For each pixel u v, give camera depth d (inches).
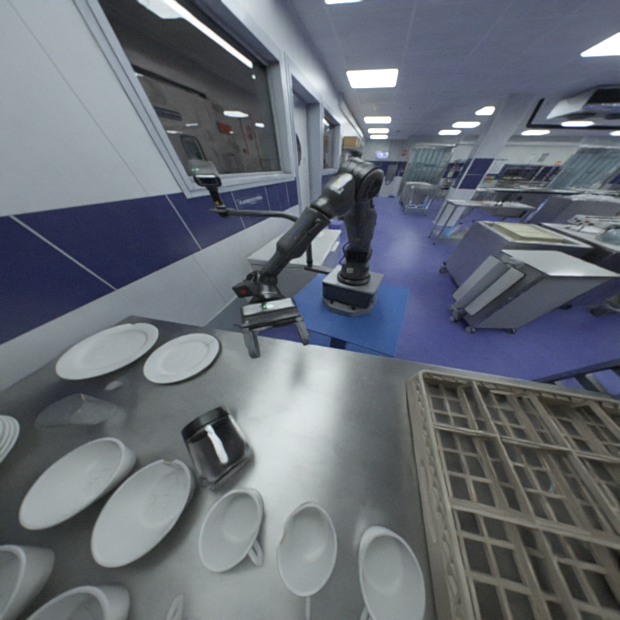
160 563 10.42
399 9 49.23
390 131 224.67
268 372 20.03
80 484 12.69
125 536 10.47
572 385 50.78
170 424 15.90
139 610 9.32
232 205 44.36
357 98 115.81
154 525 11.32
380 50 66.99
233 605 9.48
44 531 11.22
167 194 29.88
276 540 11.14
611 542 9.66
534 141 259.48
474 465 14.14
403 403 17.72
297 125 80.13
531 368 54.84
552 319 73.04
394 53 68.55
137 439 15.00
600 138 246.28
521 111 120.65
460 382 17.51
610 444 14.88
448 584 9.05
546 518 12.07
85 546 10.82
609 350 61.00
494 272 51.38
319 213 11.58
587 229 71.61
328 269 29.85
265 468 13.74
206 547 9.90
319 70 75.04
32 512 10.61
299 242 12.23
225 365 20.61
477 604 9.31
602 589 10.06
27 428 15.44
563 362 56.80
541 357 58.13
